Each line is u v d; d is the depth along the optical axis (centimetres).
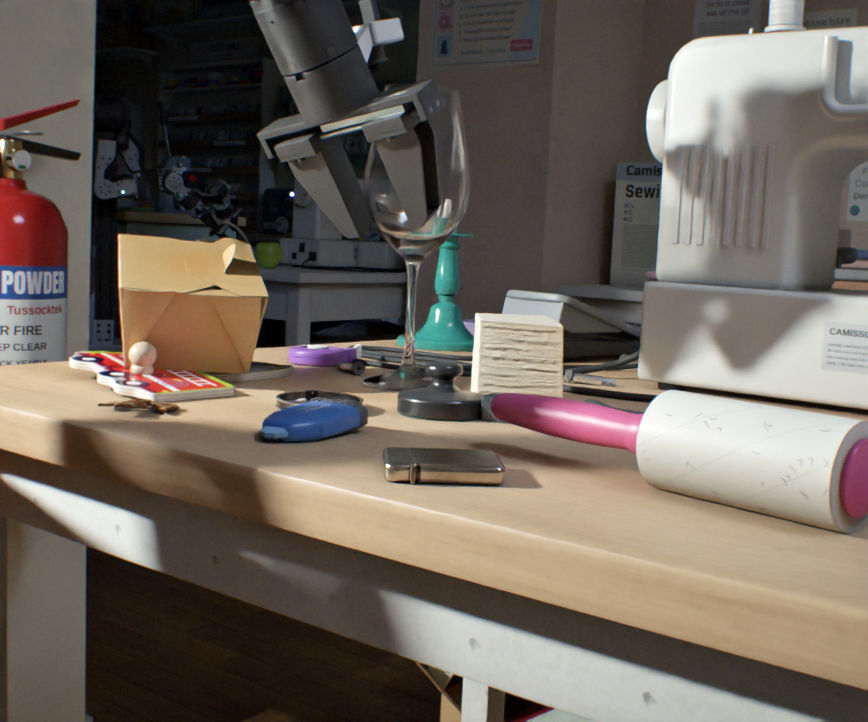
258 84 700.0
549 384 77.1
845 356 82.7
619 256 322.4
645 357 92.9
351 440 63.7
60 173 155.9
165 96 763.1
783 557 43.4
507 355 76.9
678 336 91.0
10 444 69.0
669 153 92.3
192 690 208.1
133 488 67.4
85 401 72.7
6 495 76.3
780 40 86.0
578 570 44.1
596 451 63.9
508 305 115.2
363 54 80.1
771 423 49.0
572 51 311.9
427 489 52.3
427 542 48.8
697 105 90.5
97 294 346.6
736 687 44.1
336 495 52.0
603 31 323.9
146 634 235.4
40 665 161.3
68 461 65.2
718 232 90.0
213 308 80.5
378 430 67.3
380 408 75.8
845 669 37.8
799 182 86.4
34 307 135.9
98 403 72.2
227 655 226.2
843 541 46.2
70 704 166.1
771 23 88.3
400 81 644.8
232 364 83.1
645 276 317.8
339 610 57.3
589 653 48.2
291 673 218.7
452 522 47.9
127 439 61.7
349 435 65.2
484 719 136.7
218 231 370.6
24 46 149.5
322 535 52.7
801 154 85.6
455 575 48.0
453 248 118.7
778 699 43.1
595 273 334.1
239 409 72.5
